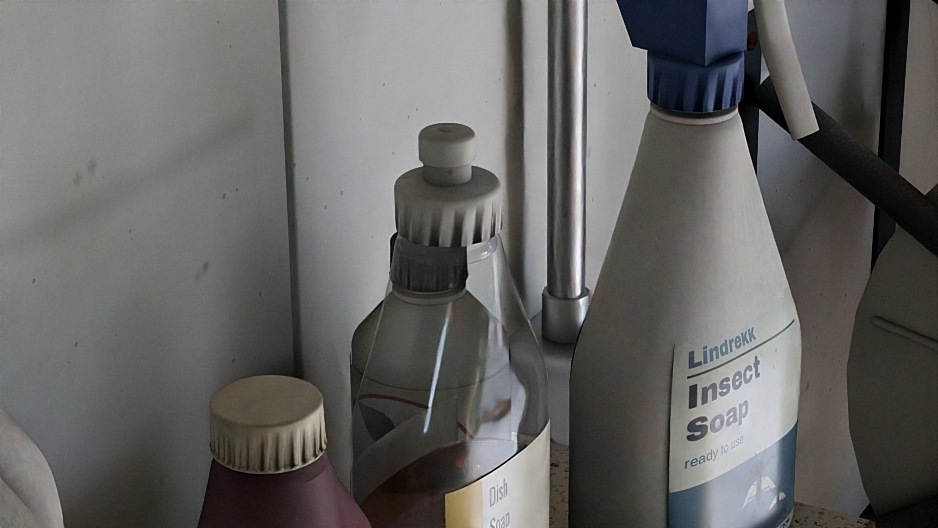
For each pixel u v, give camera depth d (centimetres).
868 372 139.5
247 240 92.6
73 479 85.3
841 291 158.1
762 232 92.8
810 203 149.4
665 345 90.4
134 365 87.4
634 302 90.6
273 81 92.1
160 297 88.0
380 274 102.3
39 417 82.9
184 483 91.8
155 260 87.3
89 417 85.5
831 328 157.7
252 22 90.0
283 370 96.8
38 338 82.0
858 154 132.7
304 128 94.6
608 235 122.8
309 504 72.0
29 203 80.1
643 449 91.5
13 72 78.1
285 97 93.4
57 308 82.6
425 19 101.6
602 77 118.5
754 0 86.5
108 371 86.0
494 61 107.9
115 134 83.7
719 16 88.2
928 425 138.8
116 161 84.0
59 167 81.2
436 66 103.2
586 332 92.4
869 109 156.1
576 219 111.7
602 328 91.6
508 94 109.8
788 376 95.4
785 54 87.1
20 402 81.7
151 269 87.2
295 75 93.2
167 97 86.0
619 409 91.3
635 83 122.2
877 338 138.4
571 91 109.1
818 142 133.1
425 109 103.1
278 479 71.6
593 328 92.0
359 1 96.5
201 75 87.7
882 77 157.3
